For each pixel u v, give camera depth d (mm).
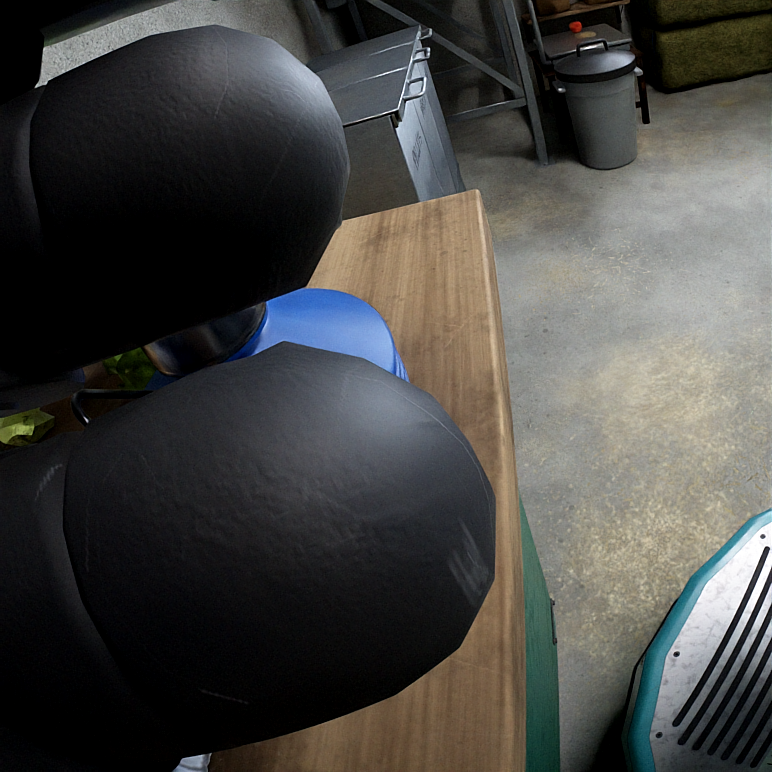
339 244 316
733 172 1584
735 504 699
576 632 621
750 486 713
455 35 2714
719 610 399
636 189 1718
